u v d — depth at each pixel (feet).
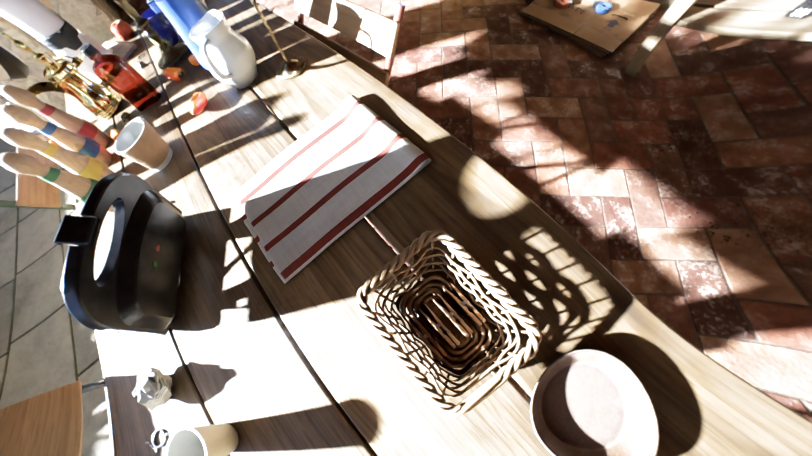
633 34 4.603
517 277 1.347
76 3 8.312
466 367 1.252
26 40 3.864
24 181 2.367
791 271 2.930
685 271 3.118
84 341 4.786
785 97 3.641
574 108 4.320
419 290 1.403
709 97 3.862
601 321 1.177
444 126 4.708
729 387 0.990
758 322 2.814
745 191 3.297
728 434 0.951
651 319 1.121
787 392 2.619
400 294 1.414
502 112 4.578
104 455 3.871
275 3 7.596
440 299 1.365
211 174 2.035
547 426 1.062
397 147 1.709
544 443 0.991
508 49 5.062
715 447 0.945
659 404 1.007
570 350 1.168
